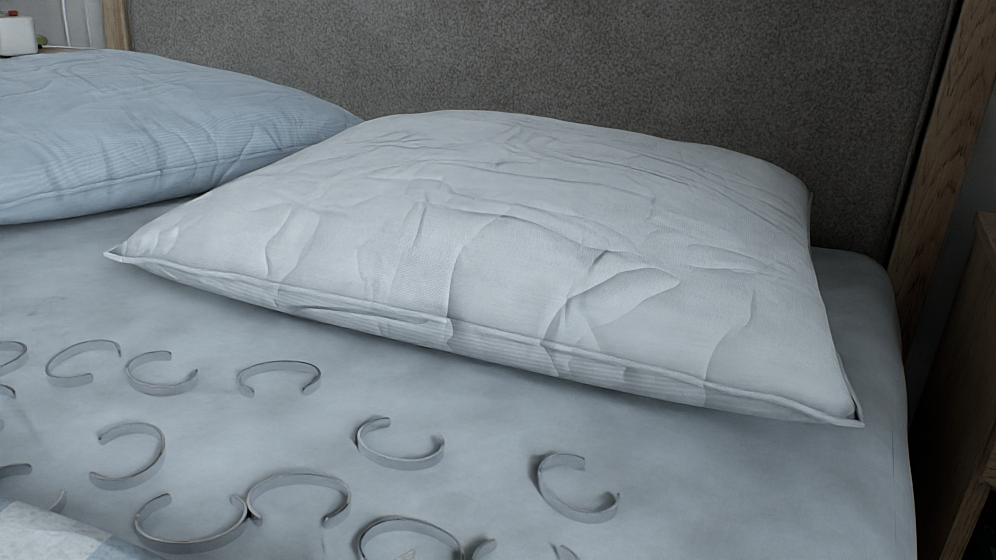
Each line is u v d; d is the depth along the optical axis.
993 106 0.899
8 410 0.499
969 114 0.852
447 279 0.532
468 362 0.606
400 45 1.160
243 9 1.272
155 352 0.569
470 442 0.505
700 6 0.943
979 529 0.861
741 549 0.425
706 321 0.486
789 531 0.438
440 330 0.544
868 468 0.506
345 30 1.192
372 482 0.459
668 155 0.733
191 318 0.642
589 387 0.583
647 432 0.531
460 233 0.544
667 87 0.998
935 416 0.879
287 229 0.573
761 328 0.481
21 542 0.260
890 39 0.868
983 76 0.834
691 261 0.524
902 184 0.915
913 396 1.055
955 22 0.856
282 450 0.482
